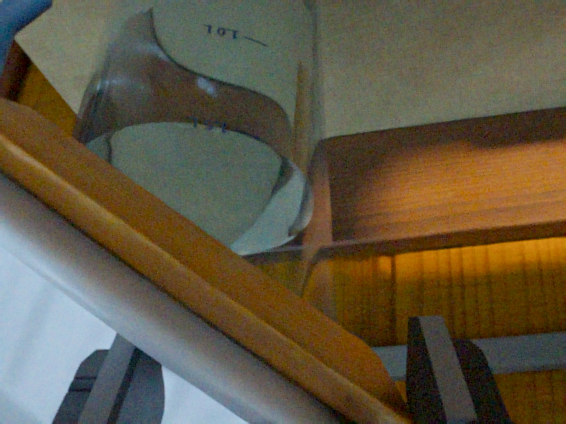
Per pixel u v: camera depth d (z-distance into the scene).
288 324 0.144
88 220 0.139
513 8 0.389
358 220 0.458
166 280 0.138
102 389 0.126
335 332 0.161
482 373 0.134
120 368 0.132
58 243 0.132
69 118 0.613
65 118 0.614
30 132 0.151
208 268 0.144
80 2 0.395
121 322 0.128
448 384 0.125
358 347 0.161
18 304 0.165
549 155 0.443
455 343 0.144
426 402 0.127
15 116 0.155
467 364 0.137
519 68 0.430
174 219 0.162
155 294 0.139
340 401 0.137
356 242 0.452
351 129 0.490
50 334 0.169
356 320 0.453
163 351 0.127
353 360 0.149
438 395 0.122
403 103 0.464
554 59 0.422
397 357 0.416
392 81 0.446
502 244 0.447
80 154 0.161
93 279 0.129
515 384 0.403
